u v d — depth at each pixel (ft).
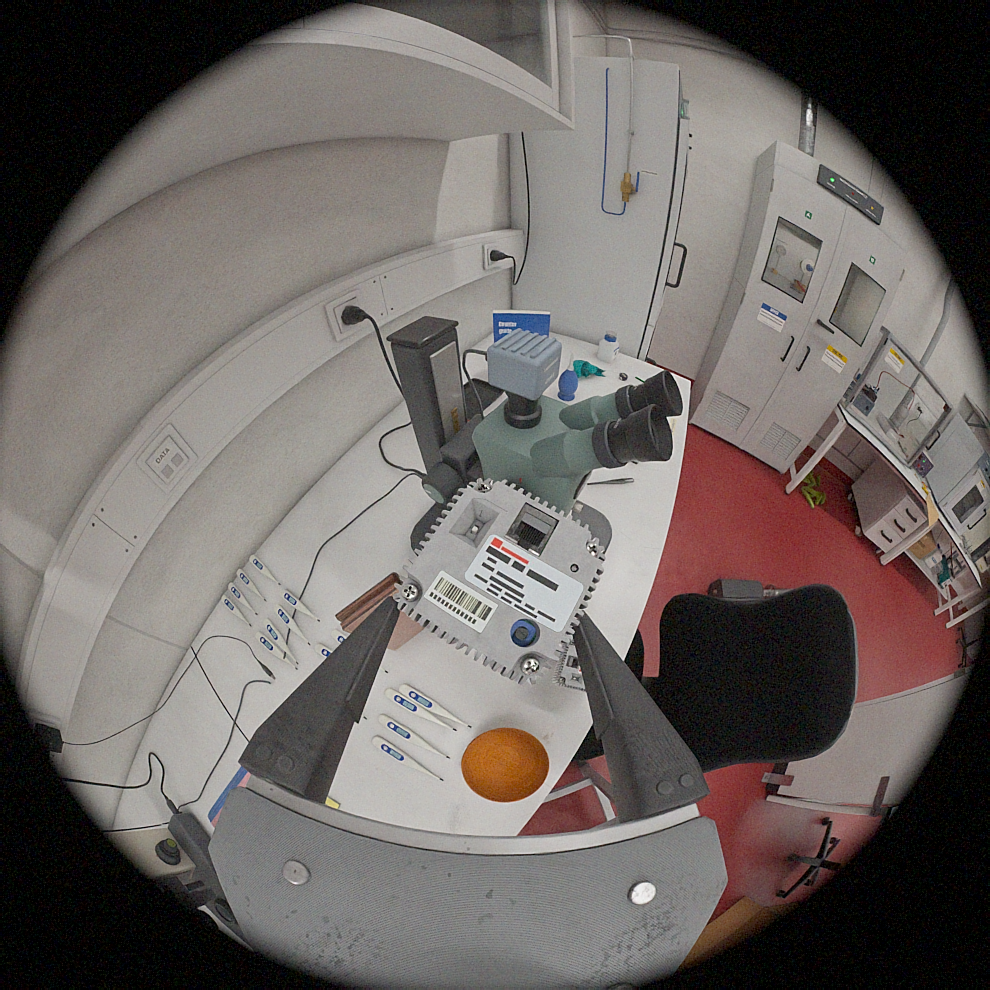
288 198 0.852
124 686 0.697
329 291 1.315
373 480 2.142
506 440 0.963
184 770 0.712
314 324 1.351
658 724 0.203
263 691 1.240
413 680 1.363
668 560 4.178
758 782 1.770
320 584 1.678
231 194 0.571
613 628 1.477
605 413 0.873
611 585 1.624
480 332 3.256
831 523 4.138
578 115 1.147
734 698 0.956
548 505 1.017
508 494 0.419
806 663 0.644
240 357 1.057
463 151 1.462
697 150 2.134
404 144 1.085
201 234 0.595
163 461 0.846
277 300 1.229
